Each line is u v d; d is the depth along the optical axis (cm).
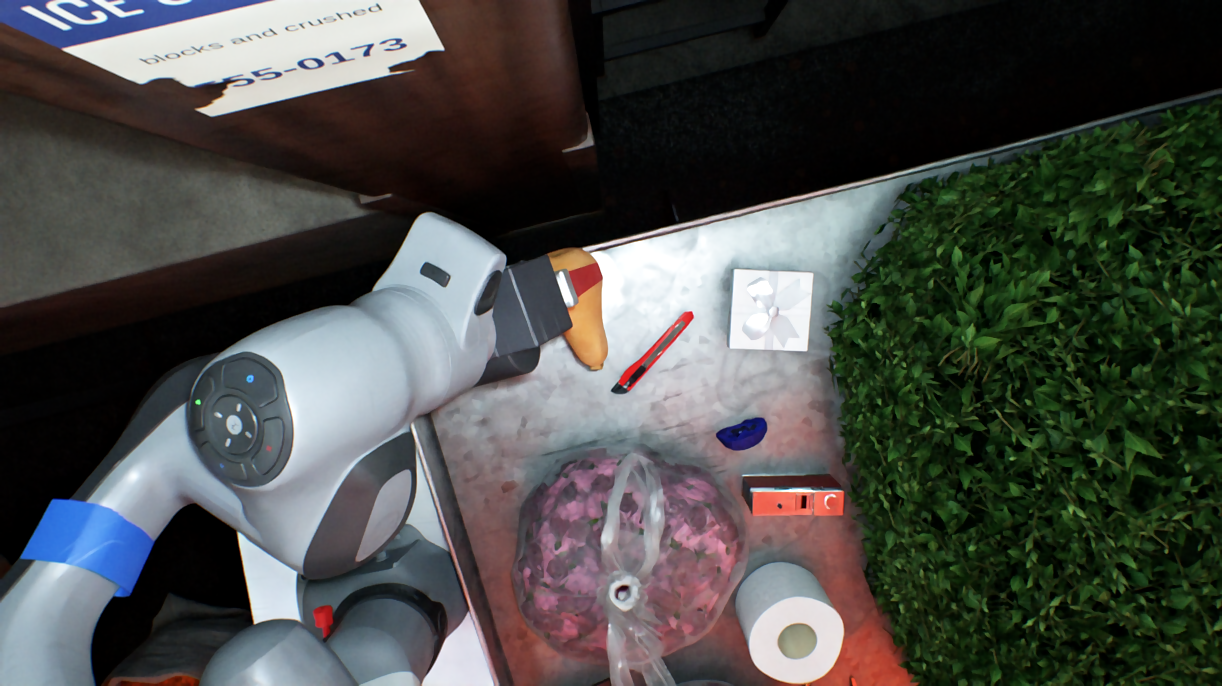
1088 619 77.2
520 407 90.9
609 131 175.5
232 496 45.8
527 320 54.3
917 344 77.9
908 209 88.6
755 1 172.9
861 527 95.3
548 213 140.2
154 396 47.3
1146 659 75.4
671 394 91.3
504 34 36.4
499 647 95.6
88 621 45.1
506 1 32.3
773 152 177.2
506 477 92.3
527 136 62.9
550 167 83.5
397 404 44.6
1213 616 73.1
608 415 91.5
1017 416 77.0
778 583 90.0
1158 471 71.1
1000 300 72.2
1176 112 86.1
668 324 89.9
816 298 90.0
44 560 42.7
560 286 59.5
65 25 24.5
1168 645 71.2
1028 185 73.7
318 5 27.8
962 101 176.9
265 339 40.0
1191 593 72.3
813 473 93.8
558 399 90.9
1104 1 174.9
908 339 77.8
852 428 87.0
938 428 77.0
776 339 86.7
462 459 91.7
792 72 175.0
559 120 59.7
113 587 46.6
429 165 64.8
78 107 32.0
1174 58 177.1
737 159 177.2
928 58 175.4
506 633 95.8
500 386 90.3
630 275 88.7
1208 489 70.5
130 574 46.7
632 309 89.4
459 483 92.2
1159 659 73.8
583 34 98.7
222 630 176.8
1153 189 76.2
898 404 76.3
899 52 175.1
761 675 98.3
